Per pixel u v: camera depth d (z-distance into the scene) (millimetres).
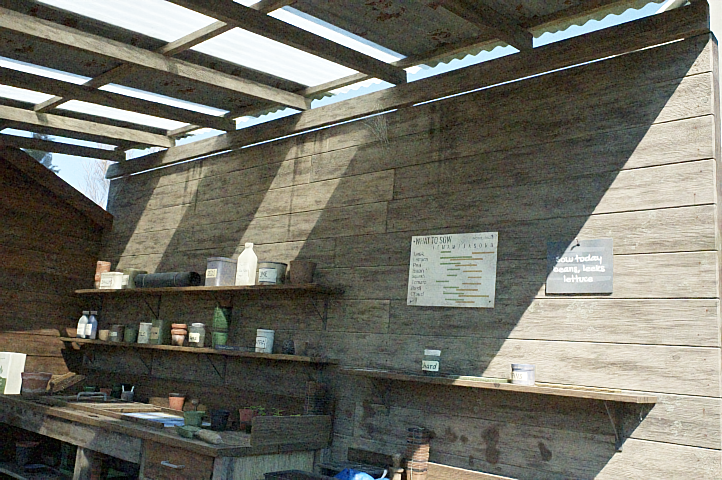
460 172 2695
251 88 3095
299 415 2901
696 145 2103
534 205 2443
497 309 2463
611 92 2332
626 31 2293
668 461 1982
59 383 4205
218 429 2904
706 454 1919
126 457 2797
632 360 2107
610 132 2305
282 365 3171
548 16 2476
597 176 2303
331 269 3078
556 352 2279
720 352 1953
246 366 3345
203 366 3580
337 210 3128
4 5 2331
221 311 3344
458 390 2505
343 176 3145
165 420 3131
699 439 1938
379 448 2698
